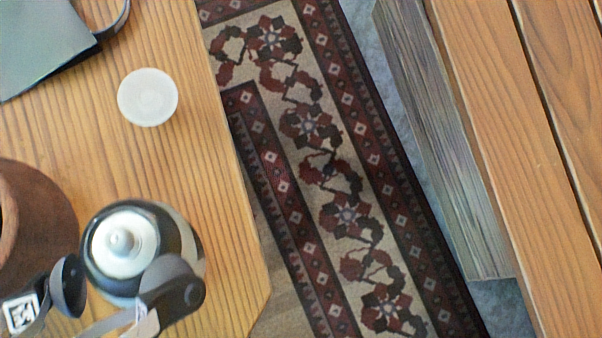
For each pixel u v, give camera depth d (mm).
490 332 1371
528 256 959
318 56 1425
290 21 1432
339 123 1408
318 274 1365
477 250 1262
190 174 699
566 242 964
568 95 993
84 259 465
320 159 1396
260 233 1370
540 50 1000
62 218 598
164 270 451
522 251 960
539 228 965
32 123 699
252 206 1377
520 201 969
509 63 995
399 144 1408
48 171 693
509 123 983
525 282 957
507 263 1141
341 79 1421
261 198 1380
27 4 694
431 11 1013
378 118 1413
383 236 1381
